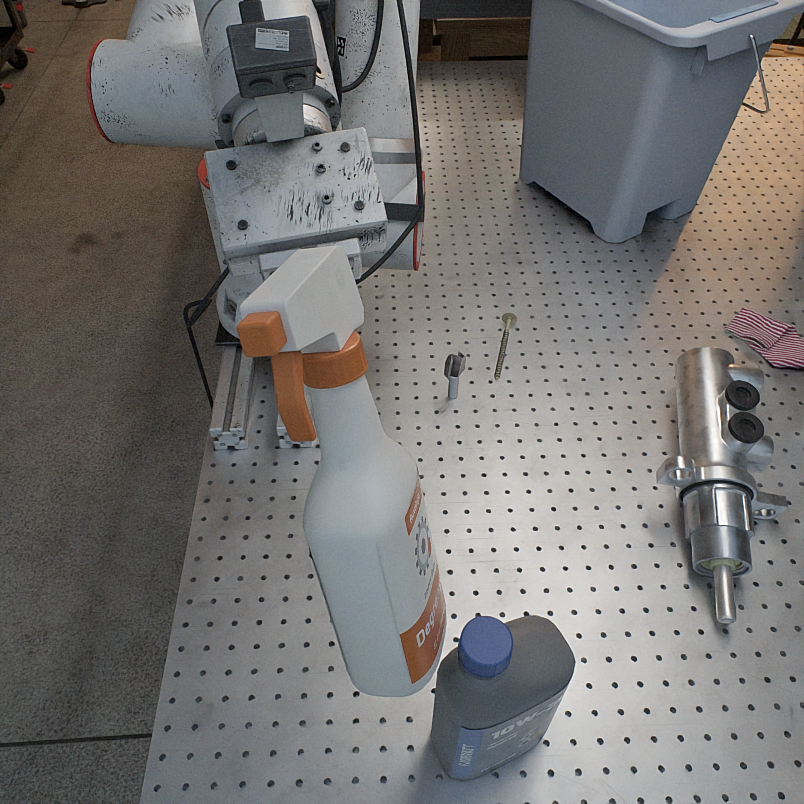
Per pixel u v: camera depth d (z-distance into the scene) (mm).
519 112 1450
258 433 912
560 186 1201
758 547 801
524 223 1201
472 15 1582
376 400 941
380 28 743
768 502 795
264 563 785
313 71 377
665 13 1156
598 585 769
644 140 1019
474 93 1503
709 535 748
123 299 2449
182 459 2007
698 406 828
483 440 898
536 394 949
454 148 1358
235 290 909
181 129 570
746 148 1362
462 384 960
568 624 741
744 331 1022
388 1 742
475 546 800
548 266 1126
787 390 956
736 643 728
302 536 807
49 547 1823
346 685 699
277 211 427
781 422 920
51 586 1753
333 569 407
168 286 2495
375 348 1005
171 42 563
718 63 984
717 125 1087
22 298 2450
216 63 444
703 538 752
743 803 633
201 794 636
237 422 863
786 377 971
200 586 767
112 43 564
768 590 767
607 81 1016
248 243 420
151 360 2259
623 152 1048
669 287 1094
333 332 369
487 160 1330
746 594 763
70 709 1563
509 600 758
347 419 393
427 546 451
